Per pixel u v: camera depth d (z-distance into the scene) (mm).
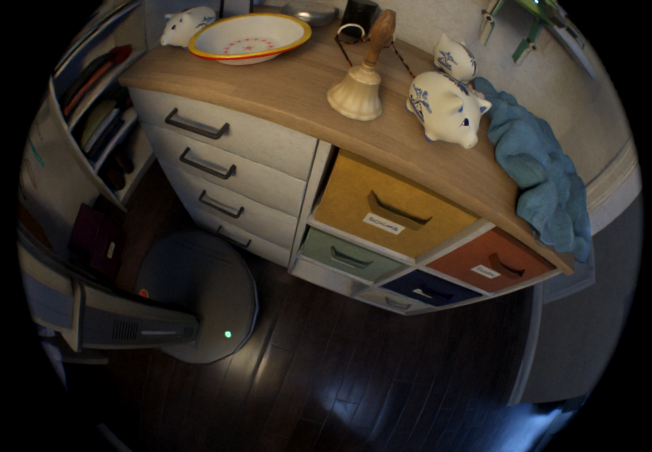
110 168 848
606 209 265
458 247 462
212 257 858
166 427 640
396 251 598
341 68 373
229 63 316
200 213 856
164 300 741
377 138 315
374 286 871
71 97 338
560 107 397
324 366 1008
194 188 668
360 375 1016
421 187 372
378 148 309
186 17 255
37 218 412
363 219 516
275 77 331
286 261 971
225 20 331
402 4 405
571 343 747
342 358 1039
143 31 537
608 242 679
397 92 375
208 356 709
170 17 259
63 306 127
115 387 625
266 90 315
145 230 1062
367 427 893
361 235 583
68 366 390
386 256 638
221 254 871
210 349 722
